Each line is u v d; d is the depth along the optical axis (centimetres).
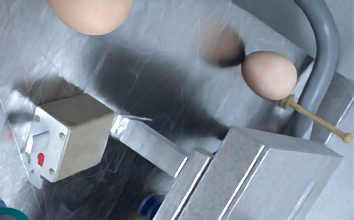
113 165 57.9
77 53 44.2
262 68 64.5
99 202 60.0
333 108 91.0
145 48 50.8
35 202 51.0
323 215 100.6
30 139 43.0
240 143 51.3
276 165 54.7
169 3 49.8
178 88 59.4
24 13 37.9
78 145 45.1
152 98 56.5
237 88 70.8
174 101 60.3
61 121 43.4
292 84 65.0
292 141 63.0
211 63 61.9
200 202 53.0
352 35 97.3
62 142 43.6
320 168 69.9
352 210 98.7
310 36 99.9
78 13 34.4
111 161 57.2
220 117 71.7
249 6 103.6
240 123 78.0
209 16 56.2
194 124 67.1
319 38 84.9
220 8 56.9
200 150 52.6
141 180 64.6
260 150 50.7
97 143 47.0
